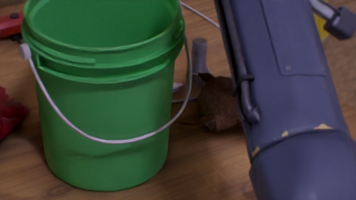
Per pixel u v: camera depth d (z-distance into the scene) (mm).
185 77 1179
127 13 1012
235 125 1092
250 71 654
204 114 1071
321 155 595
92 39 1033
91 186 978
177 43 939
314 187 583
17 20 1235
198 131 1081
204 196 982
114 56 867
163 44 896
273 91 637
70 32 1015
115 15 1017
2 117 1070
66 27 1008
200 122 1049
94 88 889
